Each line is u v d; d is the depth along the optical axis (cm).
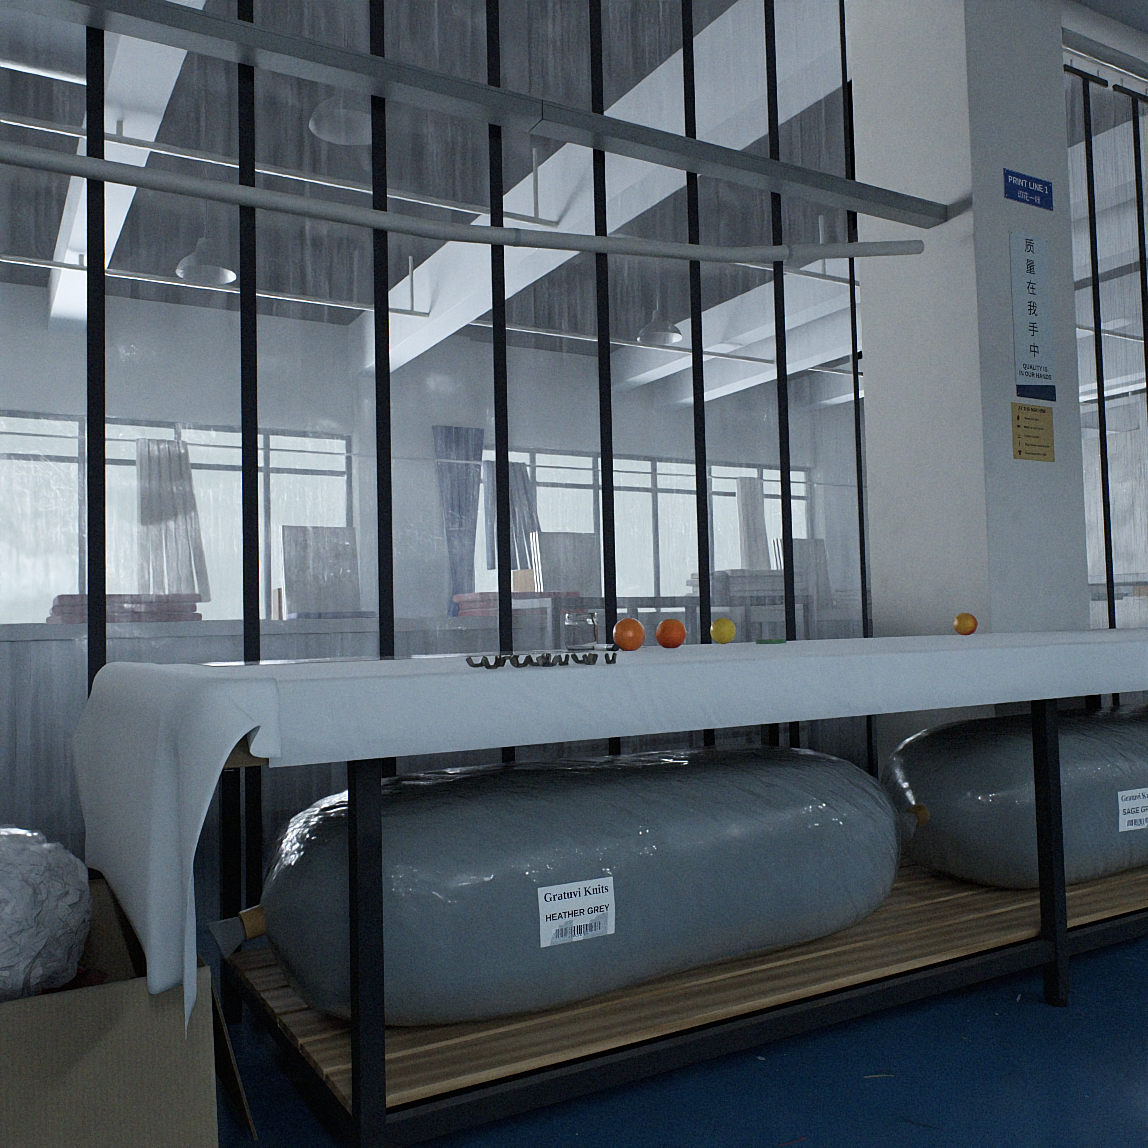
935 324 414.6
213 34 270.7
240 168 289.9
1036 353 412.8
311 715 144.3
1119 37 484.7
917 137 422.7
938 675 206.9
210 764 130.5
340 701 146.4
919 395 421.5
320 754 144.6
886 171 437.0
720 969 212.6
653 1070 176.9
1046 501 411.5
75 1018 146.5
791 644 282.6
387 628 304.0
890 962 214.3
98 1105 145.1
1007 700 216.9
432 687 153.4
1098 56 477.3
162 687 152.8
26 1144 140.1
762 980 205.5
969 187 400.6
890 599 434.5
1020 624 399.7
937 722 413.2
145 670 180.6
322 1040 180.8
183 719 135.9
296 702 143.4
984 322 398.7
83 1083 144.9
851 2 475.2
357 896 152.7
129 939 216.5
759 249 370.4
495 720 158.2
